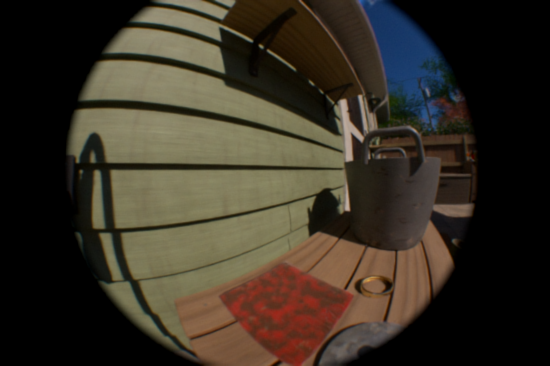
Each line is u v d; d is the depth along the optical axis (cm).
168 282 16.1
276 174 36.0
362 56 147.7
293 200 41.1
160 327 10.4
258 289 18.0
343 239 35.0
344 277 19.5
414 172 19.7
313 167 49.7
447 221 75.4
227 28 24.3
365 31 97.6
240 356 5.8
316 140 49.7
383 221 25.1
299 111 44.5
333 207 61.5
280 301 15.4
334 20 96.1
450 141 136.5
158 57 14.7
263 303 15.0
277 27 22.1
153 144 16.5
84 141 7.6
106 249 9.3
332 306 13.0
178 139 19.4
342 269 22.0
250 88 30.4
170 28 14.5
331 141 60.6
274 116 34.8
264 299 15.9
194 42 19.3
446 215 89.0
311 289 17.5
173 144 18.8
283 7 17.8
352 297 13.9
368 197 28.7
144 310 9.9
